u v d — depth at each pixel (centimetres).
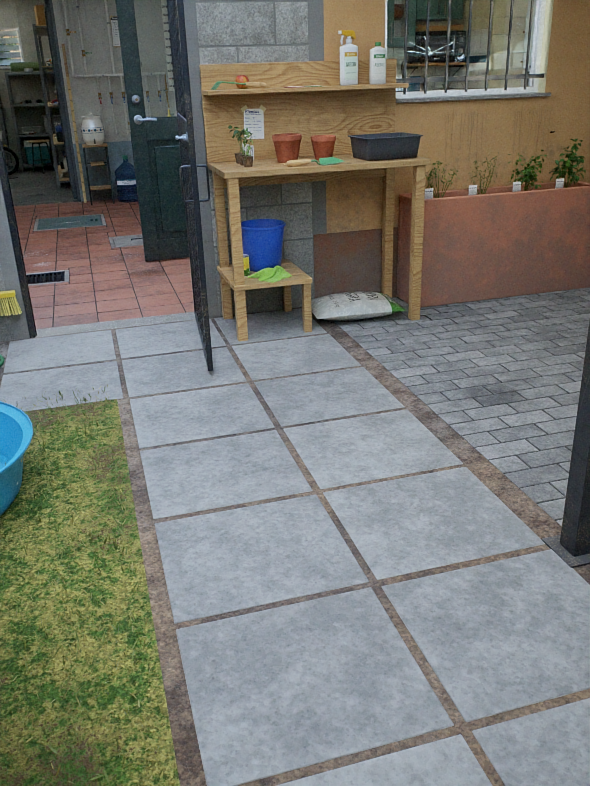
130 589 198.8
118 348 376.5
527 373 330.0
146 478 253.2
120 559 211.3
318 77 384.7
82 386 330.7
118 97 803.7
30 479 255.3
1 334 390.6
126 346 378.2
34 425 295.1
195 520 228.4
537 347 360.0
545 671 167.3
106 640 181.0
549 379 323.0
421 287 420.3
